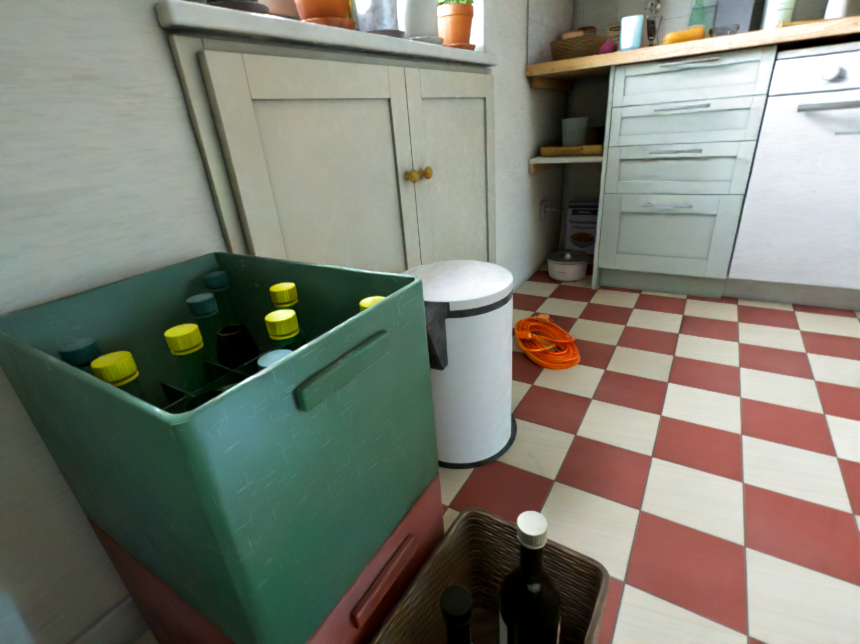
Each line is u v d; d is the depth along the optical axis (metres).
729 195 1.556
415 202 1.153
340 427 0.410
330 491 0.413
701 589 0.723
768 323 1.535
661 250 1.751
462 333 0.865
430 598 0.582
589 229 2.291
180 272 0.649
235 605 0.366
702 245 1.669
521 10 1.596
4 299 0.525
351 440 0.428
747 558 0.765
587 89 2.156
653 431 1.079
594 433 1.090
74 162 0.560
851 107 1.275
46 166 0.537
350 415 0.420
